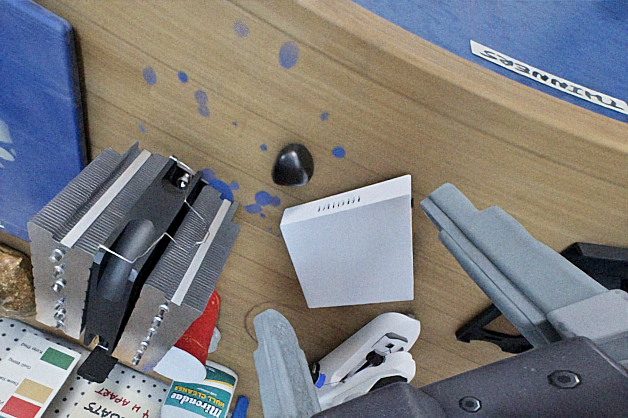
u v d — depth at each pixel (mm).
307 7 188
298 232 266
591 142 200
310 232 262
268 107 228
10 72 250
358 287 291
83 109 272
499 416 85
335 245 265
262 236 313
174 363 398
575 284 92
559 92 248
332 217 246
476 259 112
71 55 231
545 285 96
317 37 195
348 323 372
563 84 257
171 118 254
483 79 202
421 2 276
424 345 363
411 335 326
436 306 316
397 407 83
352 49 194
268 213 292
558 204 226
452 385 95
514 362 87
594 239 237
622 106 260
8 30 229
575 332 88
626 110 256
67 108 256
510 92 202
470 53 245
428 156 223
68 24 221
